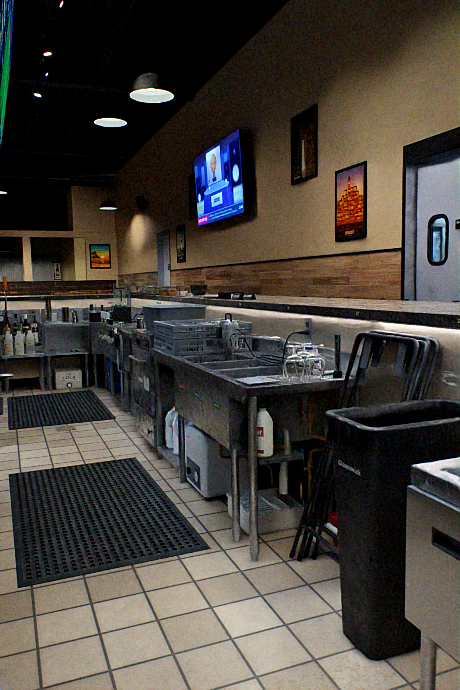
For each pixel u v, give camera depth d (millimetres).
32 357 6729
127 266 15491
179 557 2506
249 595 2193
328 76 5763
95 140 14651
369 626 1790
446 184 4463
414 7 4550
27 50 8630
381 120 5016
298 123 6349
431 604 1343
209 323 3718
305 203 6337
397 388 2357
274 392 2396
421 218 4749
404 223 4791
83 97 11270
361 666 1779
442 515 1291
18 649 1892
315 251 6194
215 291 9145
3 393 6412
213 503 3112
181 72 9278
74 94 11068
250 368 2895
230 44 8048
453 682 1701
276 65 6794
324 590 2218
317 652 1849
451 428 1750
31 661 1830
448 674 1736
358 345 2481
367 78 5169
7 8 3407
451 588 1277
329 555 2500
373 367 2503
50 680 1741
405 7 4648
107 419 5077
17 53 8584
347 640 1908
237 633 1957
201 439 3101
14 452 4132
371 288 5269
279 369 2941
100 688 1702
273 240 7131
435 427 1729
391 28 4823
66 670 1785
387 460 1706
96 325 6531
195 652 1860
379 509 1720
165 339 3572
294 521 2780
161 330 3651
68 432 4665
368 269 5300
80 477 3543
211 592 2219
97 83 9043
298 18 6253
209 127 9016
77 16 7865
